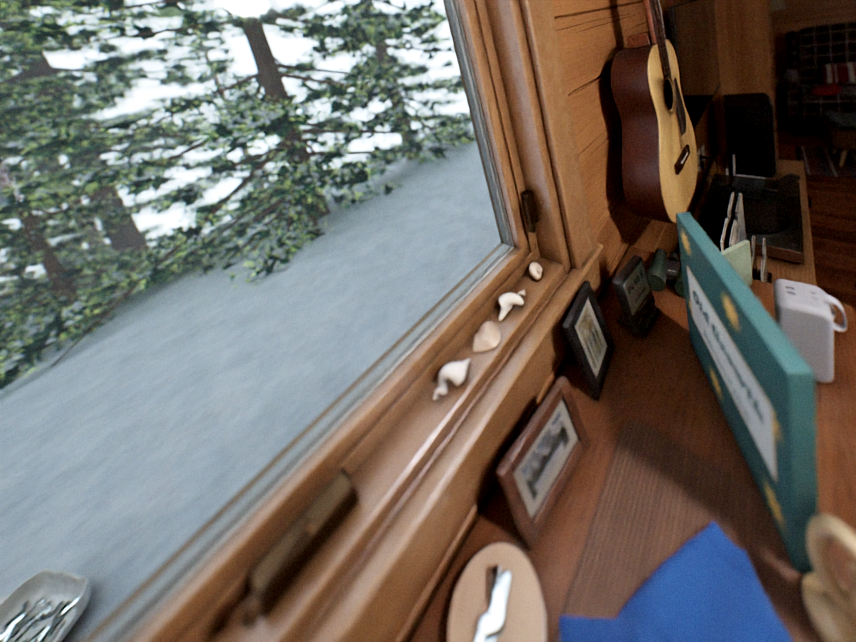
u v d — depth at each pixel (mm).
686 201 939
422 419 499
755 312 426
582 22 853
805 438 368
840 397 572
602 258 905
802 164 1864
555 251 760
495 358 575
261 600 307
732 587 409
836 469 492
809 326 578
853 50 3342
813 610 378
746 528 454
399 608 406
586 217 800
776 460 414
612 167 972
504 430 560
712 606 400
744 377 467
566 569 455
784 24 3753
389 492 423
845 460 498
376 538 407
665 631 389
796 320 588
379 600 388
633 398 636
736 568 421
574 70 813
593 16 903
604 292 910
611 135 981
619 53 890
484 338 597
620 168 1017
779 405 383
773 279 1197
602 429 599
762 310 426
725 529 457
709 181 1896
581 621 411
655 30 854
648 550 454
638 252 1009
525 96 681
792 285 621
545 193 726
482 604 427
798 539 400
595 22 911
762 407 427
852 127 2558
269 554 369
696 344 675
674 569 427
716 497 488
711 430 565
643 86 802
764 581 411
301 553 369
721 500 484
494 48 694
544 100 683
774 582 409
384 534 405
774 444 412
